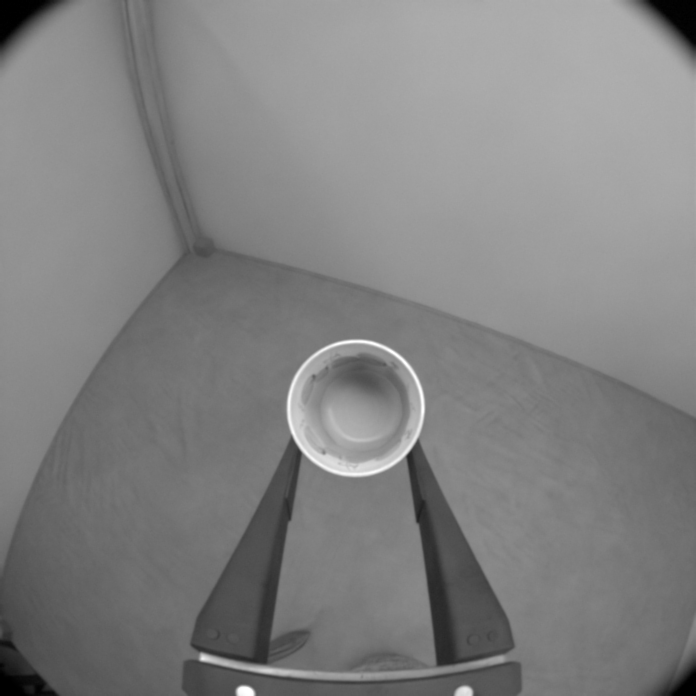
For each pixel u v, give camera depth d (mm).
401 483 508
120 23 255
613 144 279
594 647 310
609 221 373
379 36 294
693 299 363
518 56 250
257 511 133
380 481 510
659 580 352
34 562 356
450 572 105
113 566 396
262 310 684
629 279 425
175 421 550
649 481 479
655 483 474
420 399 173
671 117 186
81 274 495
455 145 401
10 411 384
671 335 446
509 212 453
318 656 355
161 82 414
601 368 612
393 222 560
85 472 480
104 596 361
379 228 582
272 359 623
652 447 519
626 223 357
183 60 370
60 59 208
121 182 499
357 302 700
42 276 404
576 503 475
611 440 536
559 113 290
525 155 366
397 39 291
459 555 112
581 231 414
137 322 666
